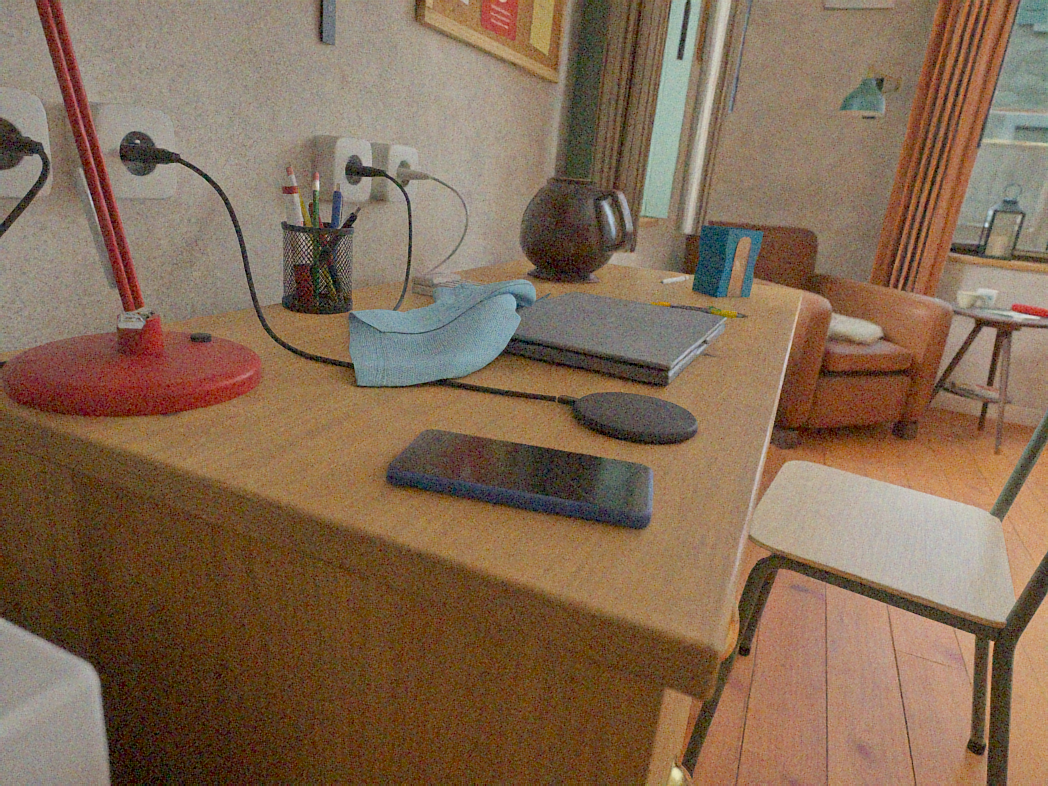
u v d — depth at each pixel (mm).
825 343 2507
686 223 2672
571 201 1159
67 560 481
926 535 1022
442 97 1127
